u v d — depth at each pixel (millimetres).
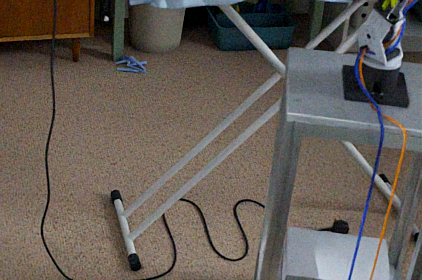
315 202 2995
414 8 3897
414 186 2364
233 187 3050
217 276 2712
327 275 2334
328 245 2425
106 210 2945
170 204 2732
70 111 3397
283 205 2135
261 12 3826
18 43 3808
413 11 3912
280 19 3824
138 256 2777
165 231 2869
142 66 3634
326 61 2171
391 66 1990
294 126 2008
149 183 3059
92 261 2757
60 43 3810
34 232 2857
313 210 2962
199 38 3867
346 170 3139
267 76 3628
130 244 2776
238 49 3781
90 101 3453
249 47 3780
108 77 3594
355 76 2074
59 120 3349
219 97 3492
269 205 2480
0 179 3067
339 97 2041
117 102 3450
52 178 3074
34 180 3064
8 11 3458
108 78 3588
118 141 3248
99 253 2785
